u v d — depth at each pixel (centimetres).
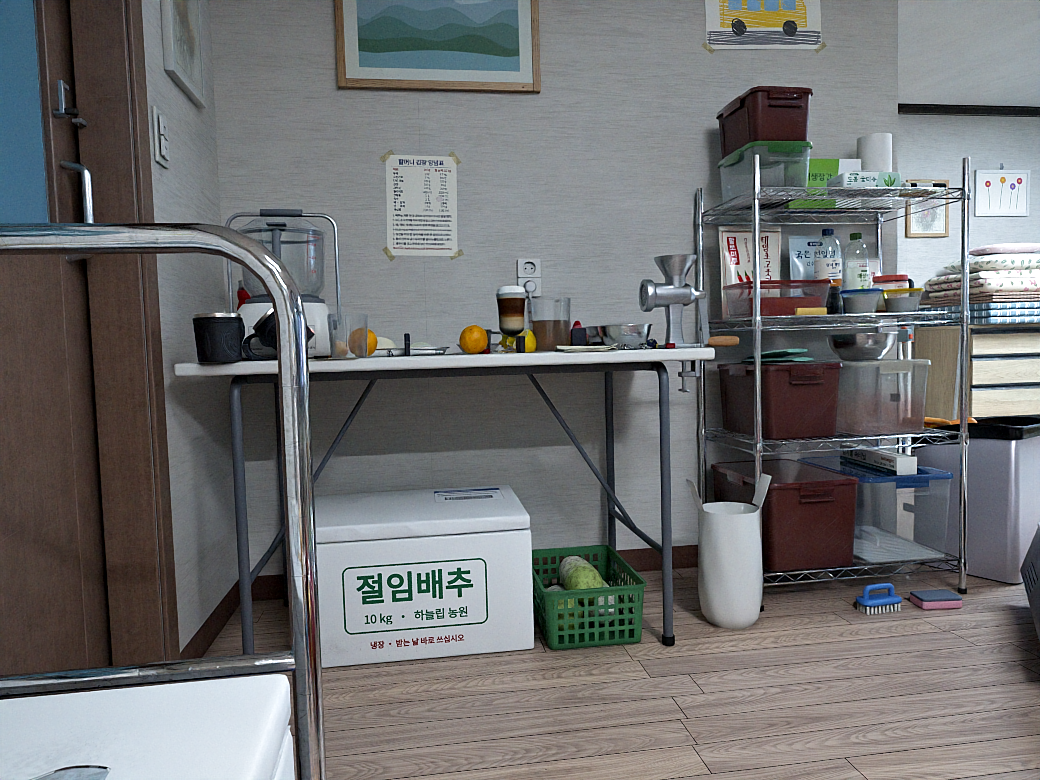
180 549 162.2
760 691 149.4
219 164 206.2
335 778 123.1
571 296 223.4
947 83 423.9
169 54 163.0
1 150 119.7
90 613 141.7
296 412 59.0
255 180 207.8
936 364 453.2
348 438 215.8
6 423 115.3
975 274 424.3
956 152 470.9
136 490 146.6
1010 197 477.0
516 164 218.6
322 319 169.8
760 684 152.5
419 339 217.2
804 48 229.8
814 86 231.3
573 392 225.1
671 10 223.0
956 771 119.9
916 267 471.3
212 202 199.1
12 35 124.3
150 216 148.1
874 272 229.2
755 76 228.2
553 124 219.6
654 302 176.0
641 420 228.9
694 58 224.9
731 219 229.6
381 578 166.9
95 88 141.3
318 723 60.5
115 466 145.7
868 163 222.1
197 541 174.6
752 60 227.7
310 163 209.8
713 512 193.9
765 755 126.2
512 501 186.8
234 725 43.8
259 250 58.2
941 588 207.8
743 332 232.3
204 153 193.1
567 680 156.9
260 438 212.0
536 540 226.0
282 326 58.6
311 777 60.2
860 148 224.2
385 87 209.8
